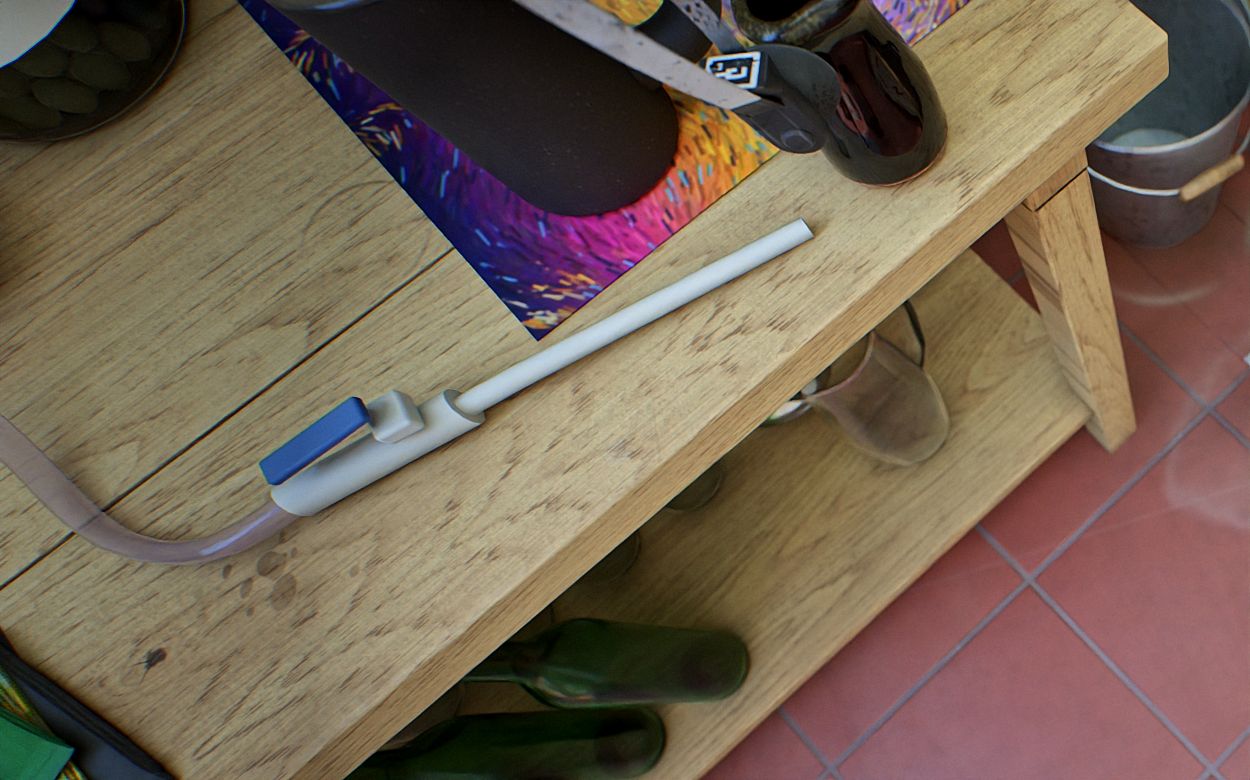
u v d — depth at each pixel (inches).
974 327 32.89
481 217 13.68
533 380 12.71
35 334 13.28
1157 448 37.47
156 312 13.36
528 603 12.88
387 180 13.90
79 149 14.06
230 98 14.28
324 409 12.96
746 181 13.87
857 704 34.93
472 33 10.38
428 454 12.79
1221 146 33.01
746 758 34.44
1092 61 14.38
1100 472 37.22
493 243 13.57
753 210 13.74
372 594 12.29
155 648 12.12
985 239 39.93
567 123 11.98
